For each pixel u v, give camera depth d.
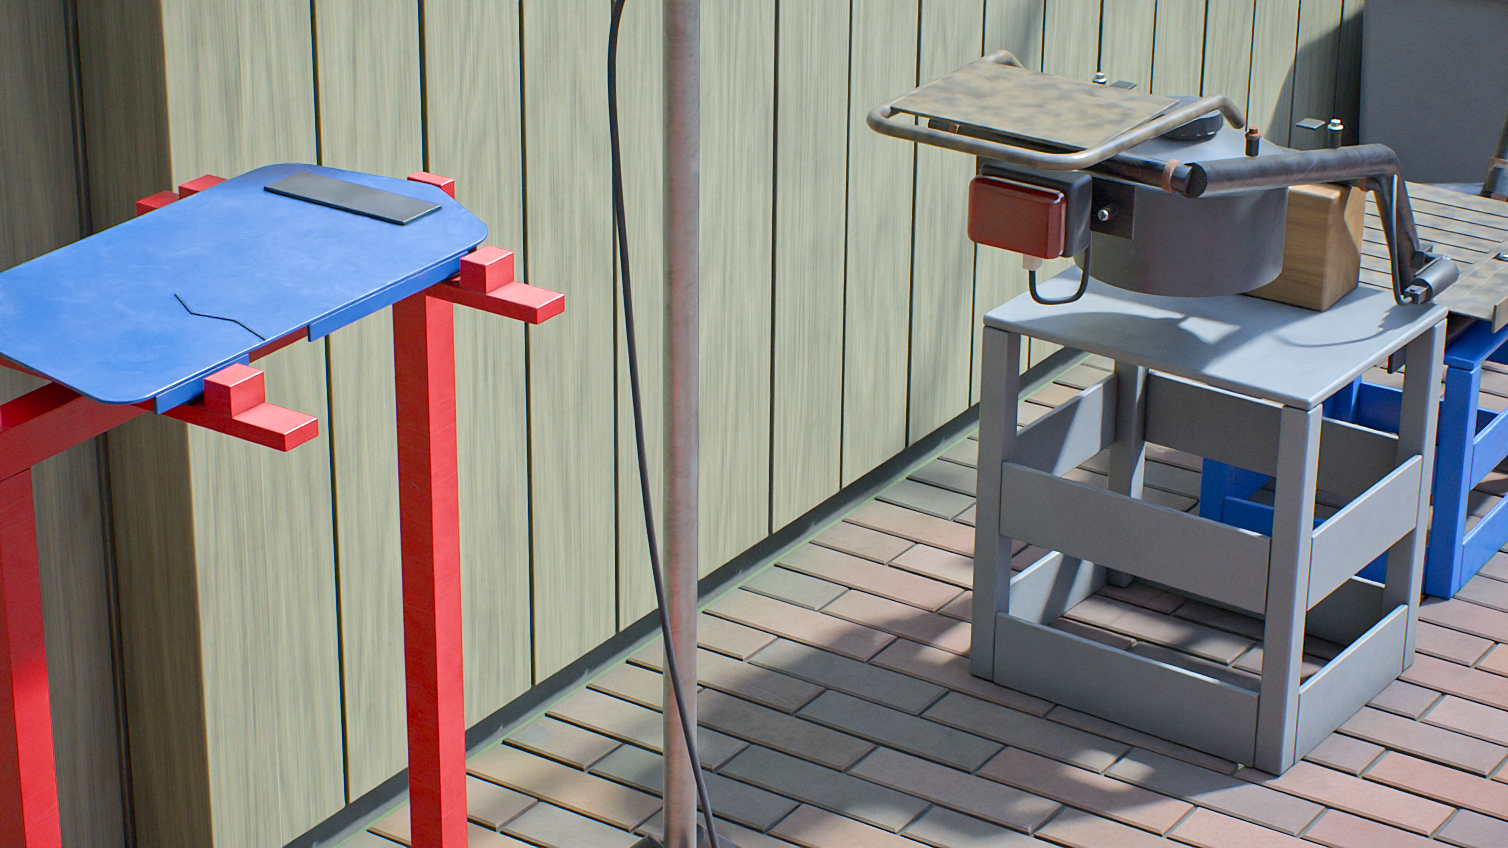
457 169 3.124
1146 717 3.411
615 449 3.462
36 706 2.074
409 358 2.337
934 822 3.257
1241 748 3.354
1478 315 3.573
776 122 3.575
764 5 3.501
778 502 3.758
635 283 3.417
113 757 2.906
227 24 2.668
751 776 3.335
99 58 2.654
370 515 3.136
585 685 3.543
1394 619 3.486
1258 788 3.321
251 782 2.918
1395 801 3.301
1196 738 3.383
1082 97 2.971
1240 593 3.296
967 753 3.379
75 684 2.844
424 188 2.283
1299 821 3.265
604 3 3.259
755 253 3.599
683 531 2.767
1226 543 3.286
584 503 3.431
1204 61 4.422
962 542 3.824
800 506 3.801
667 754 2.854
